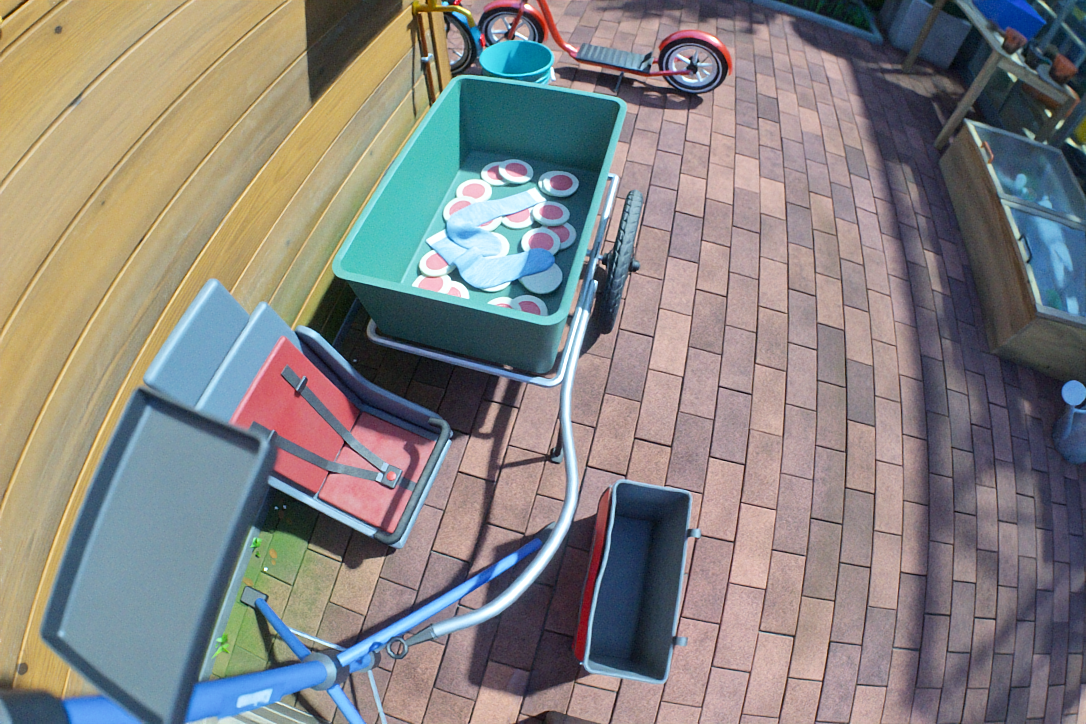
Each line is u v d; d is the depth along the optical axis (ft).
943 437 4.167
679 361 4.552
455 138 4.320
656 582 3.258
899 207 5.620
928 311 4.857
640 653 3.167
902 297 4.935
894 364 4.546
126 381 2.220
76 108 1.489
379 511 3.671
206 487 1.194
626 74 6.694
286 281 3.537
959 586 3.490
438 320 3.288
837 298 4.904
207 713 1.273
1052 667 2.961
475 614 2.464
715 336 4.678
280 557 3.713
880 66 7.471
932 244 5.349
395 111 4.401
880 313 4.832
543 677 3.354
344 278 3.010
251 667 3.281
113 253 1.957
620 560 3.751
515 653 3.436
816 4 8.423
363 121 3.920
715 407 4.383
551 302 3.916
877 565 3.647
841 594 3.559
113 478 1.178
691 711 3.208
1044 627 3.171
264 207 3.051
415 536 3.836
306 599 3.570
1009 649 3.138
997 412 4.275
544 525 3.888
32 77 1.215
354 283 3.123
